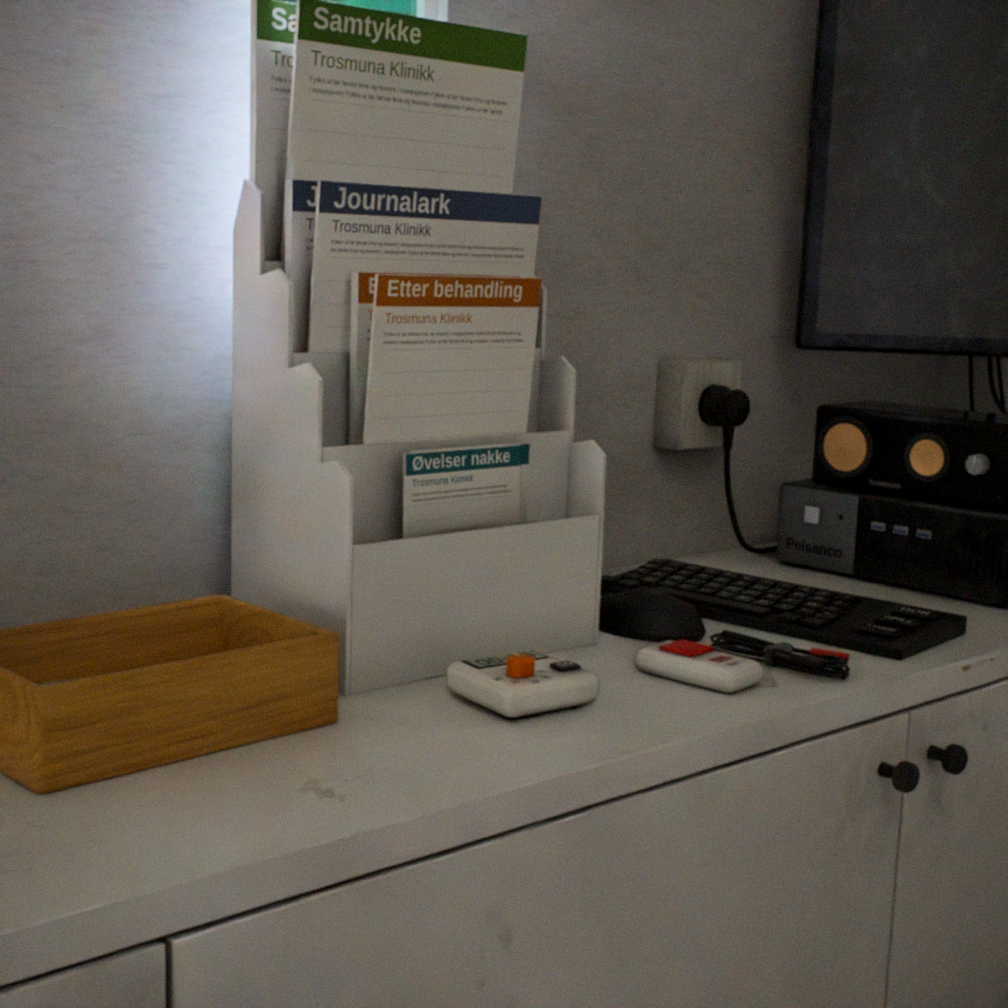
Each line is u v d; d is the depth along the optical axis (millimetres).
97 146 995
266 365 998
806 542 1403
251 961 705
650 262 1368
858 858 1047
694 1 1354
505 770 832
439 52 1052
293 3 1005
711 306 1434
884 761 1050
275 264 1002
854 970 1066
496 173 1114
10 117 953
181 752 827
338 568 954
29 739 770
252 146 1004
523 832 817
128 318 1029
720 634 1114
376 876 751
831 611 1176
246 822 744
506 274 1091
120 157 1007
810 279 1435
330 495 953
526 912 827
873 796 1048
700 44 1368
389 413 998
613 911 877
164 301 1046
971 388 1655
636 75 1320
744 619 1179
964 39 1385
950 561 1298
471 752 860
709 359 1417
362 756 847
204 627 972
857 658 1097
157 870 683
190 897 676
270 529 1012
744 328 1472
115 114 1000
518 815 811
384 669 979
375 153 1038
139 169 1018
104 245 1009
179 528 1081
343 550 948
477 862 796
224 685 841
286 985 721
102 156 999
